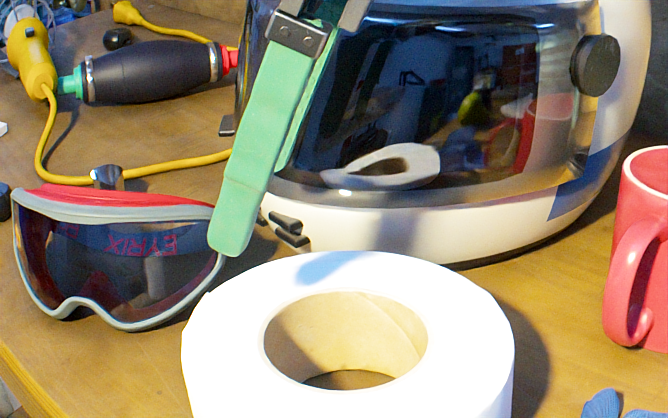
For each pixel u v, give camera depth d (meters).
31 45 0.629
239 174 0.301
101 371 0.368
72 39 0.837
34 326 0.380
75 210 0.378
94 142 0.607
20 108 0.641
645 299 0.464
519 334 0.473
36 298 0.387
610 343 0.477
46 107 0.654
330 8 0.363
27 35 0.644
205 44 0.723
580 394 0.431
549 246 0.570
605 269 0.553
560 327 0.485
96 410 0.340
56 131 0.612
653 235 0.428
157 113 0.680
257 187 0.305
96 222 0.381
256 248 0.510
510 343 0.377
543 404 0.419
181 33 0.874
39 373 0.347
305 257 0.416
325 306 0.394
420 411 0.325
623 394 0.436
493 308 0.402
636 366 0.460
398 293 0.400
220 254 0.435
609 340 0.480
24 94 0.672
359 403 0.323
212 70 0.722
